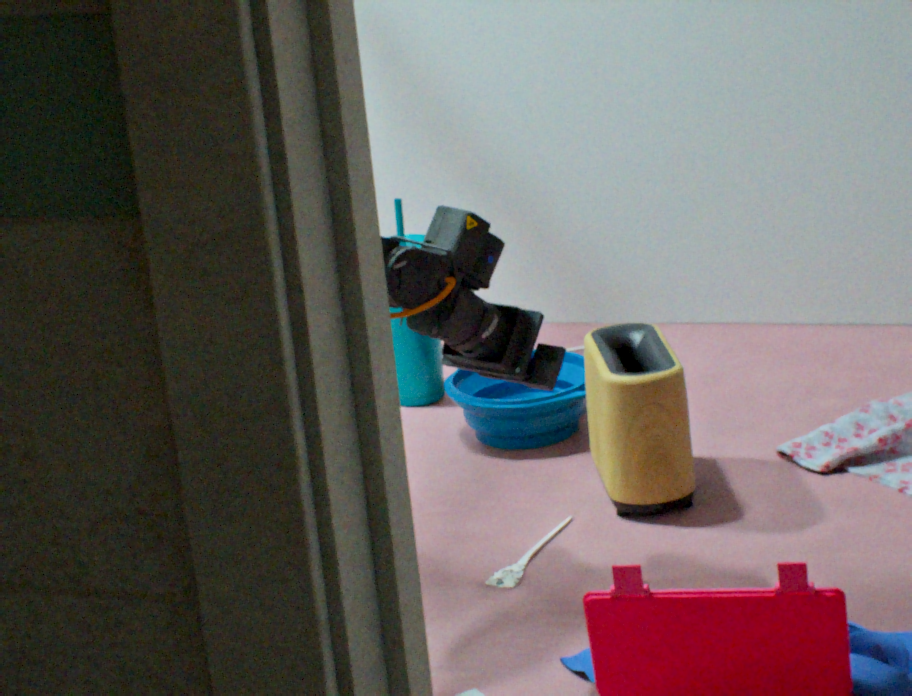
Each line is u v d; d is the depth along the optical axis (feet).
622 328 8.528
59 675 4.084
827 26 9.529
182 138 3.607
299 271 3.659
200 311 3.699
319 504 3.789
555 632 7.399
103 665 4.044
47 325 3.849
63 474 3.938
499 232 10.282
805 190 9.786
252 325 3.674
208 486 3.804
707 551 7.868
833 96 9.617
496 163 10.179
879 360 9.467
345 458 3.833
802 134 9.711
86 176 3.729
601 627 6.564
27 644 4.086
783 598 6.406
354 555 3.876
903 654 6.794
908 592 7.416
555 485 8.555
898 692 6.568
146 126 3.622
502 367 7.569
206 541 3.841
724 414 9.066
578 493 8.461
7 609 4.075
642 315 10.202
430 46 10.094
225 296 3.674
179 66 3.567
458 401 8.897
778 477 8.415
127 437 3.868
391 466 3.918
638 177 9.997
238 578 3.844
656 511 8.144
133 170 3.660
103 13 3.624
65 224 3.773
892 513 8.012
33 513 3.987
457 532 8.234
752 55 9.666
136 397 3.836
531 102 10.035
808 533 7.925
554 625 7.447
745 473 8.481
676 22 9.720
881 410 8.795
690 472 8.167
